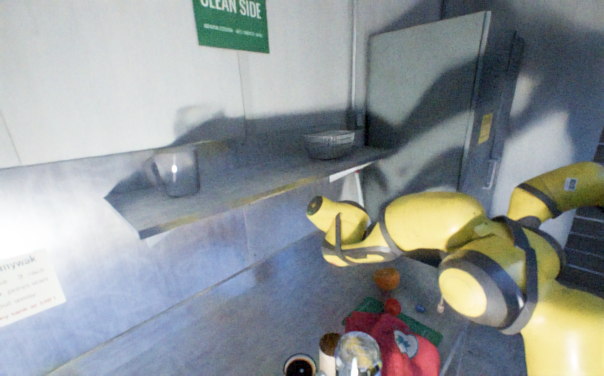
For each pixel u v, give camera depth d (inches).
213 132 33.37
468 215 16.92
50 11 21.44
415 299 38.68
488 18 39.00
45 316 25.02
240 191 26.17
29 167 22.27
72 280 25.95
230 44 32.50
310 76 43.28
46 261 24.25
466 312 14.77
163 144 29.49
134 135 27.34
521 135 68.64
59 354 26.41
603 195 24.84
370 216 62.88
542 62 62.49
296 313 37.02
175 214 21.18
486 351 69.26
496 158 61.96
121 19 24.72
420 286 41.30
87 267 26.62
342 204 29.78
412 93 49.02
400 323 33.56
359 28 49.72
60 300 25.57
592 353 12.25
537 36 61.93
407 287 41.20
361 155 40.82
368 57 53.00
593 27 55.89
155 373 29.46
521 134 68.59
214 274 37.57
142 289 30.89
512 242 15.53
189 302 35.10
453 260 15.24
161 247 31.48
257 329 34.66
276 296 40.45
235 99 34.61
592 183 24.31
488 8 66.58
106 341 29.26
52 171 23.34
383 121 54.37
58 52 22.23
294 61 40.30
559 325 13.03
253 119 37.04
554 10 59.04
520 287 13.73
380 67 51.86
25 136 21.85
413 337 31.12
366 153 42.18
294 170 33.44
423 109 48.43
